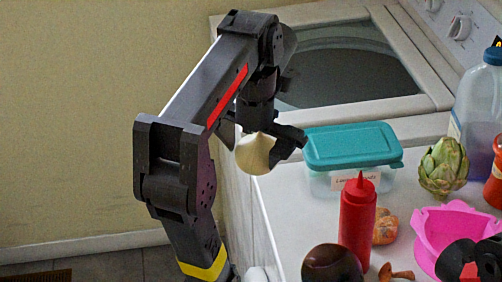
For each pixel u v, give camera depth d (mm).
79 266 2542
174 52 2120
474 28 1568
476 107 1241
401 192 1321
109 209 2477
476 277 761
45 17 2029
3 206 2441
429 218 1196
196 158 773
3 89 2163
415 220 1186
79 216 2488
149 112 2244
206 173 804
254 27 913
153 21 2056
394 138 1301
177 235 885
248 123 1032
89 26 2054
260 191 1371
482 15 1543
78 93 2187
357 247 1125
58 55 2104
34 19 2031
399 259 1188
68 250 2567
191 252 907
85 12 2027
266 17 915
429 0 1727
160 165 826
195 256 911
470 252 815
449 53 1663
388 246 1215
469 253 814
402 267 1174
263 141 1114
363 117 1514
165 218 850
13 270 2566
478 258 759
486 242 738
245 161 1116
